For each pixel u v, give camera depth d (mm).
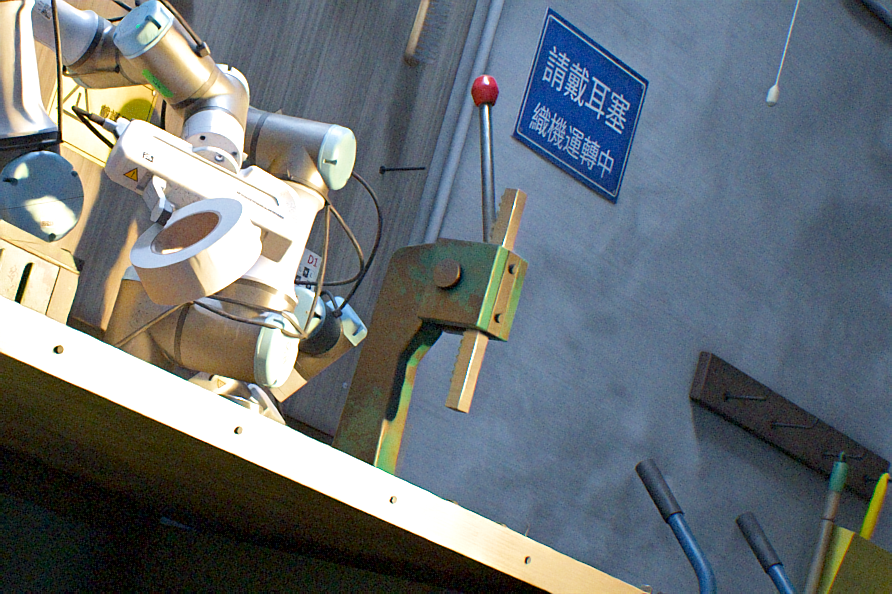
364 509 2558
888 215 4718
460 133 3738
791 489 4556
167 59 2640
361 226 3570
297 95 3447
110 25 2733
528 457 3967
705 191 4261
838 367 4637
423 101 3644
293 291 3075
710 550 4378
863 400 4715
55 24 2554
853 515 4728
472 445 3859
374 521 2642
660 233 4175
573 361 4031
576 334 4030
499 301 3093
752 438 4444
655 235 4165
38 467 3108
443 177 3729
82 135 3163
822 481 4634
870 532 4658
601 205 4046
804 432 4530
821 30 4483
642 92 4095
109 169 2539
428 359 3762
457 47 3689
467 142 3781
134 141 2546
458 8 3682
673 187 4191
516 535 2751
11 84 2557
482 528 2705
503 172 3852
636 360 4159
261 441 2436
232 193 2565
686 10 4170
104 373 2274
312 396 3528
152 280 2454
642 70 4094
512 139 3860
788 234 4467
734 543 4433
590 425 4081
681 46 4169
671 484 4270
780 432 4470
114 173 2536
